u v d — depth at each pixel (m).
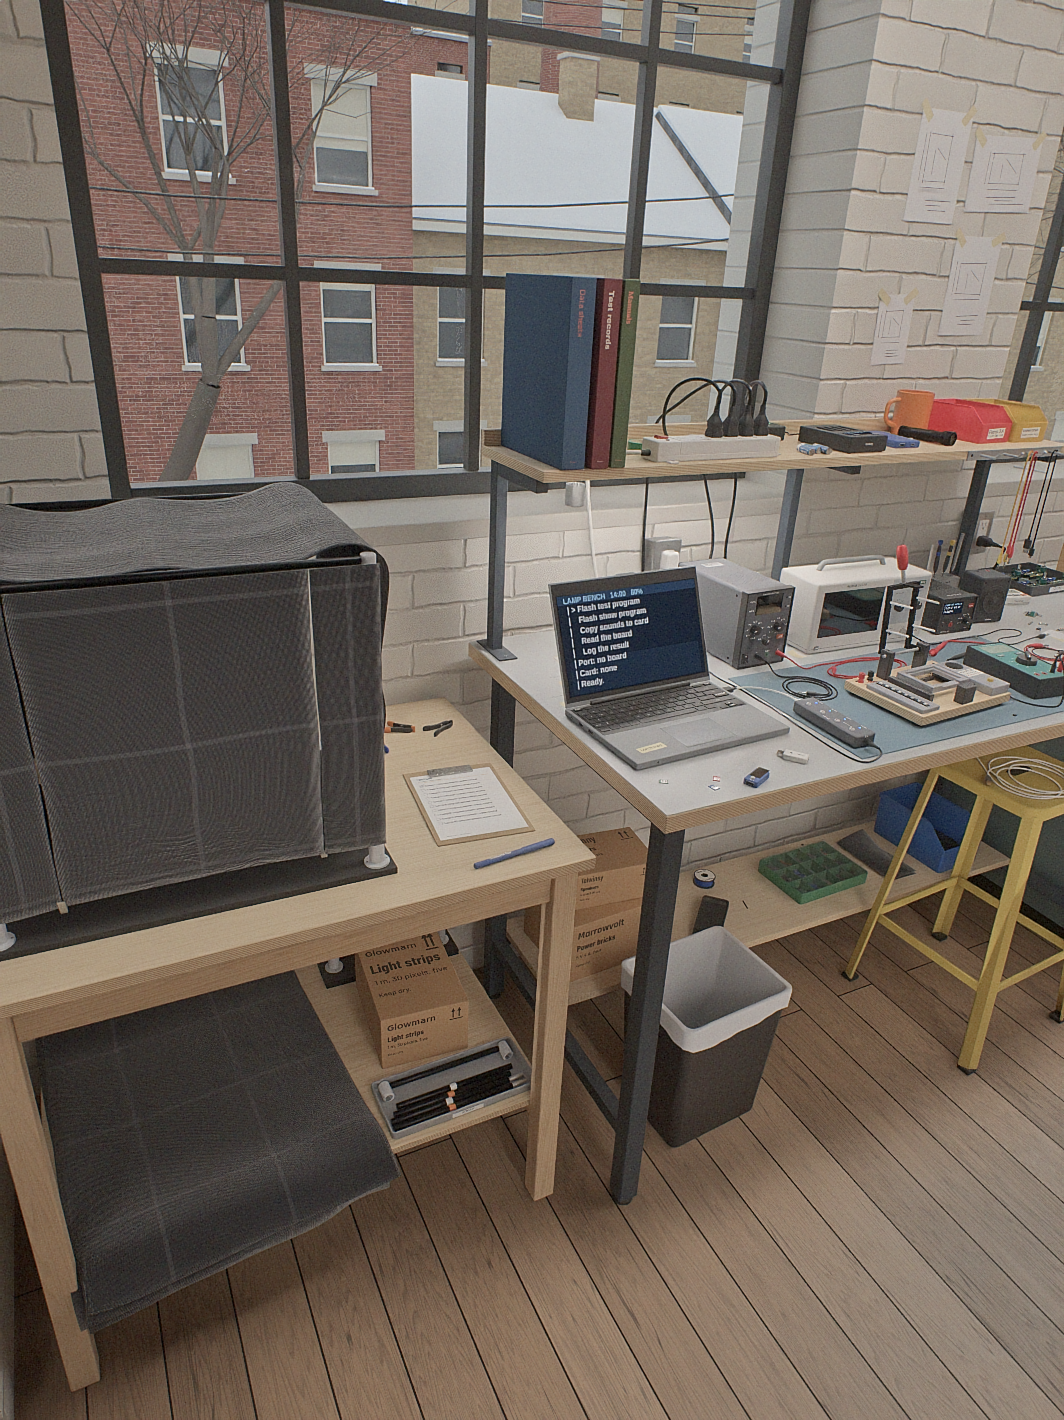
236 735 1.212
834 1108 2.024
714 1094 1.891
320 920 1.296
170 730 1.172
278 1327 1.557
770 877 2.434
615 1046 2.159
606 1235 1.733
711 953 2.039
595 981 2.063
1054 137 2.141
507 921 2.240
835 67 1.949
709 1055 1.811
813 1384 1.514
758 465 1.778
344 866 1.394
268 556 1.214
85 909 1.276
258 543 1.261
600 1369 1.520
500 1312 1.596
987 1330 1.606
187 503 1.443
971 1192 1.851
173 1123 1.637
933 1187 1.857
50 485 1.522
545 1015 1.595
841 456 1.862
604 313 1.512
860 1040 2.211
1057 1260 1.728
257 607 1.156
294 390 1.837
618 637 1.685
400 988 1.805
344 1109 1.668
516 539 1.940
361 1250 1.685
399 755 1.742
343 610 1.206
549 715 1.660
